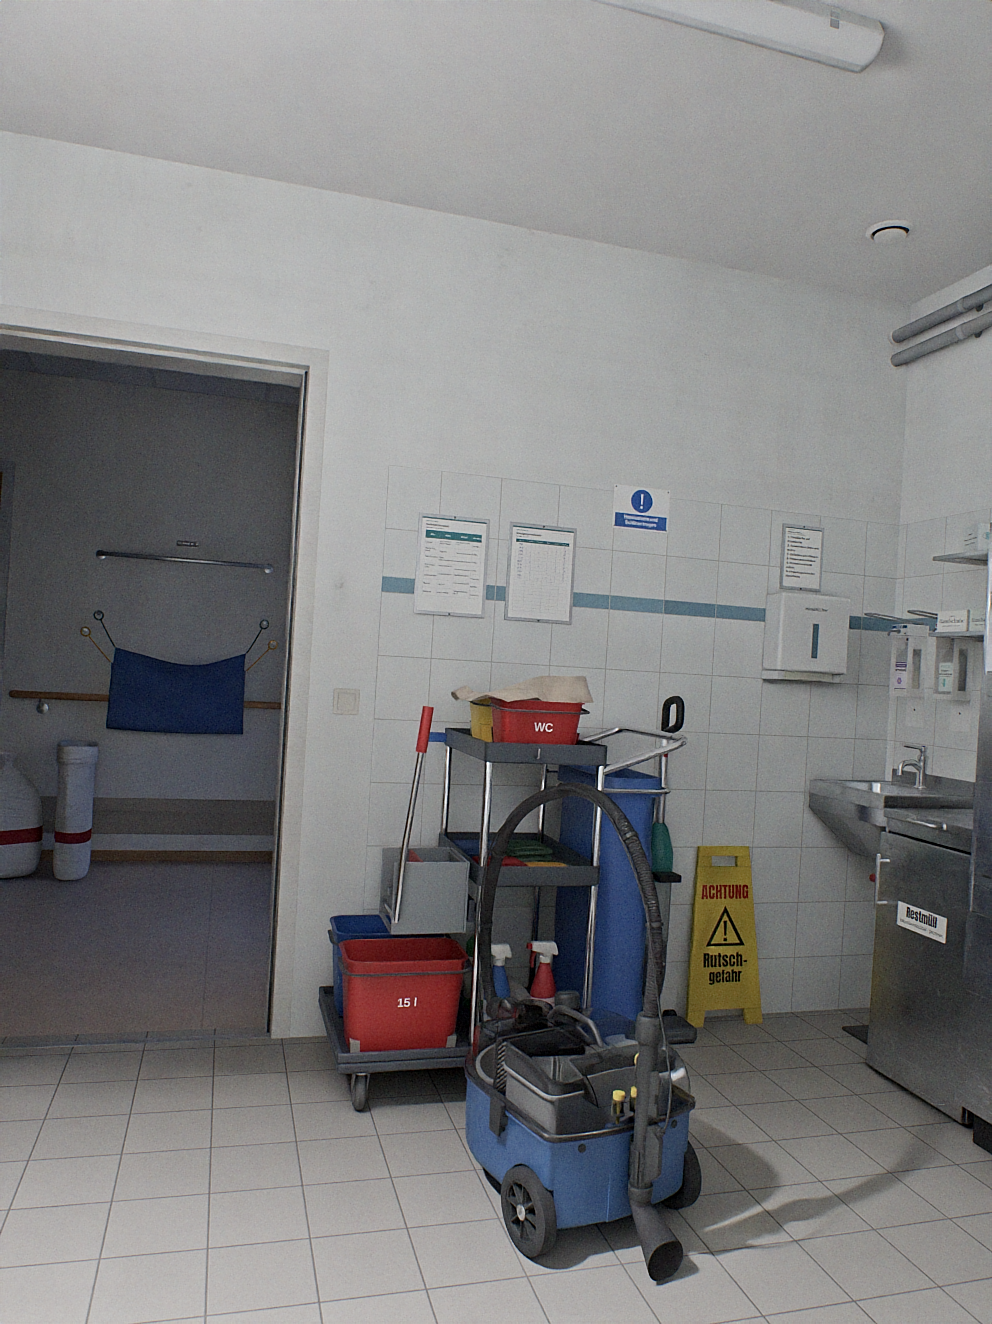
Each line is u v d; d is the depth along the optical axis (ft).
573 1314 5.628
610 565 10.427
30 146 8.765
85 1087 8.179
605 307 10.393
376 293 9.691
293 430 17.798
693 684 10.731
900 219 9.421
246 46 7.310
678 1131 6.618
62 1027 9.440
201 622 17.393
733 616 10.859
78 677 16.822
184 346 9.168
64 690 16.761
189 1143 7.354
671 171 8.802
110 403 16.896
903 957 9.108
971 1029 7.975
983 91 7.308
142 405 17.047
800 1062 9.664
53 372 16.477
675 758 10.683
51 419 16.629
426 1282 5.850
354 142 8.617
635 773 9.449
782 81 7.363
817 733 11.194
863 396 11.333
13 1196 6.474
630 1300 5.786
